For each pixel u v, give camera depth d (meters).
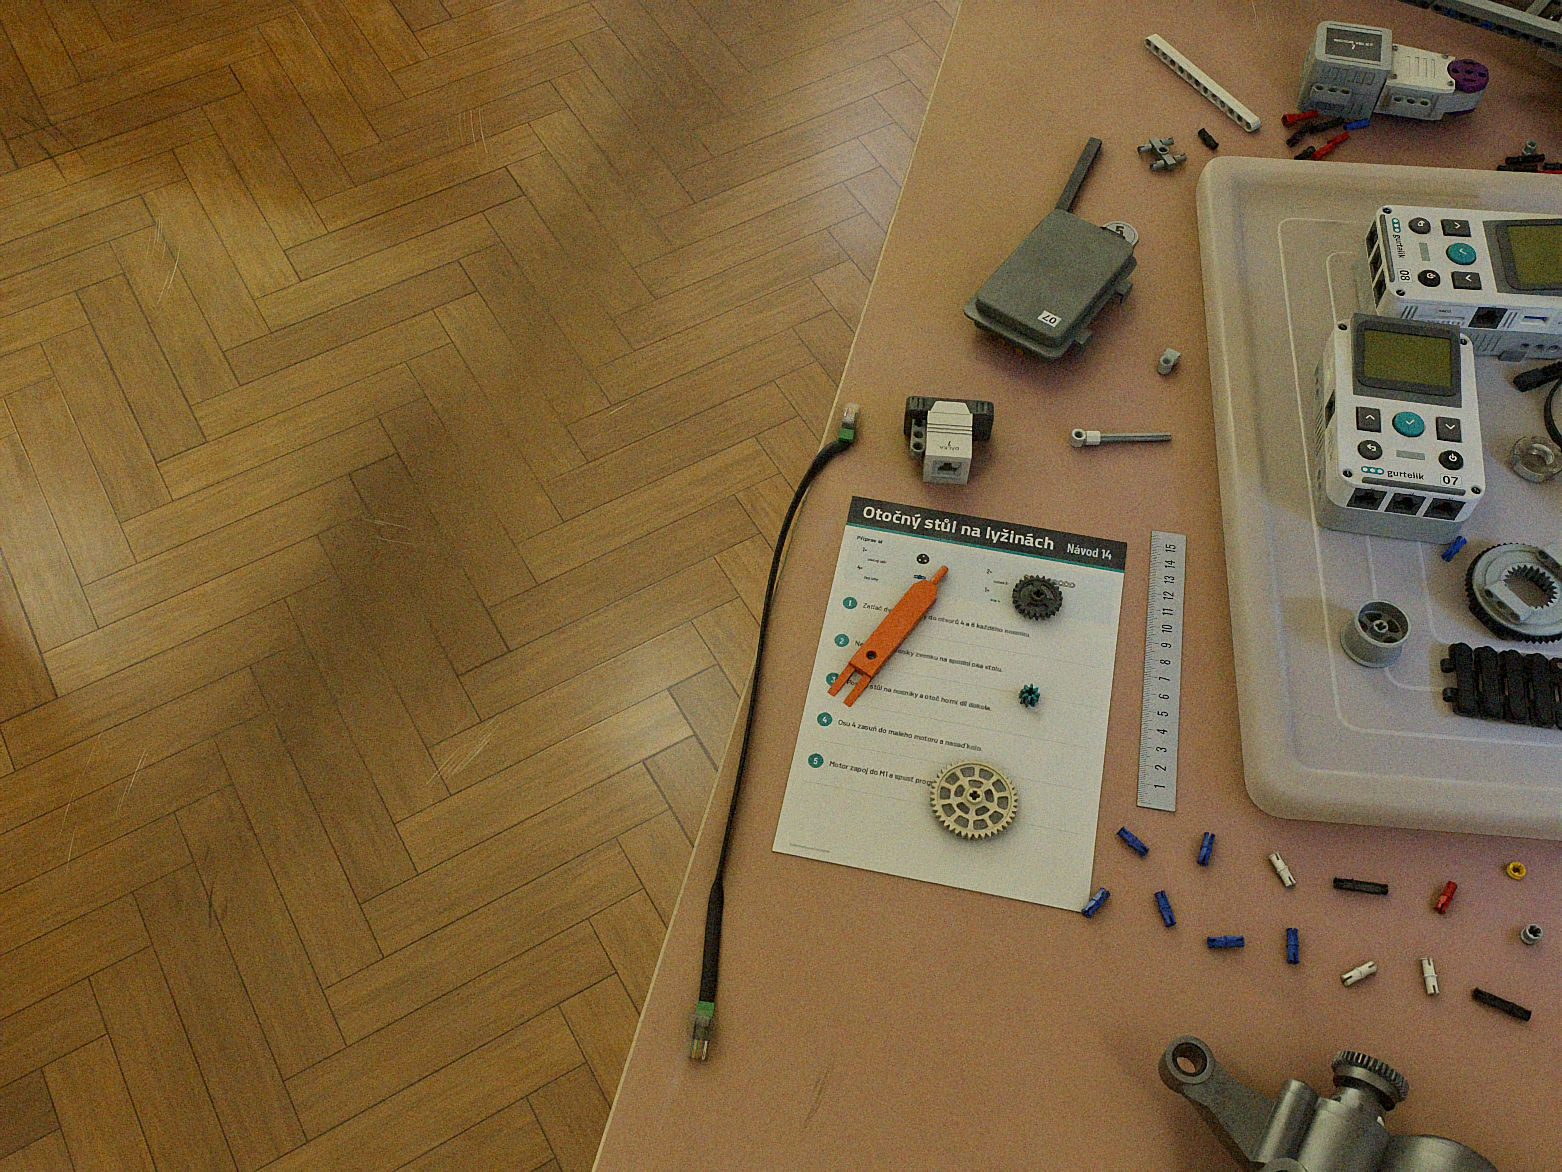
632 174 1.997
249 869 1.491
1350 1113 0.626
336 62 2.109
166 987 1.430
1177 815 0.743
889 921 0.714
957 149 0.986
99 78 2.089
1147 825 0.740
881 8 2.174
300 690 1.595
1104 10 1.059
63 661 1.612
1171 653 0.789
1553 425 0.847
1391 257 0.859
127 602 1.650
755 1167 0.656
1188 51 1.037
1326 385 0.835
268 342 1.844
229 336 1.848
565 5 2.175
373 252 1.922
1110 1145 0.662
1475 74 0.977
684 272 1.907
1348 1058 0.648
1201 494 0.843
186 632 1.631
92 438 1.766
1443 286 0.852
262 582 1.664
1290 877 0.721
